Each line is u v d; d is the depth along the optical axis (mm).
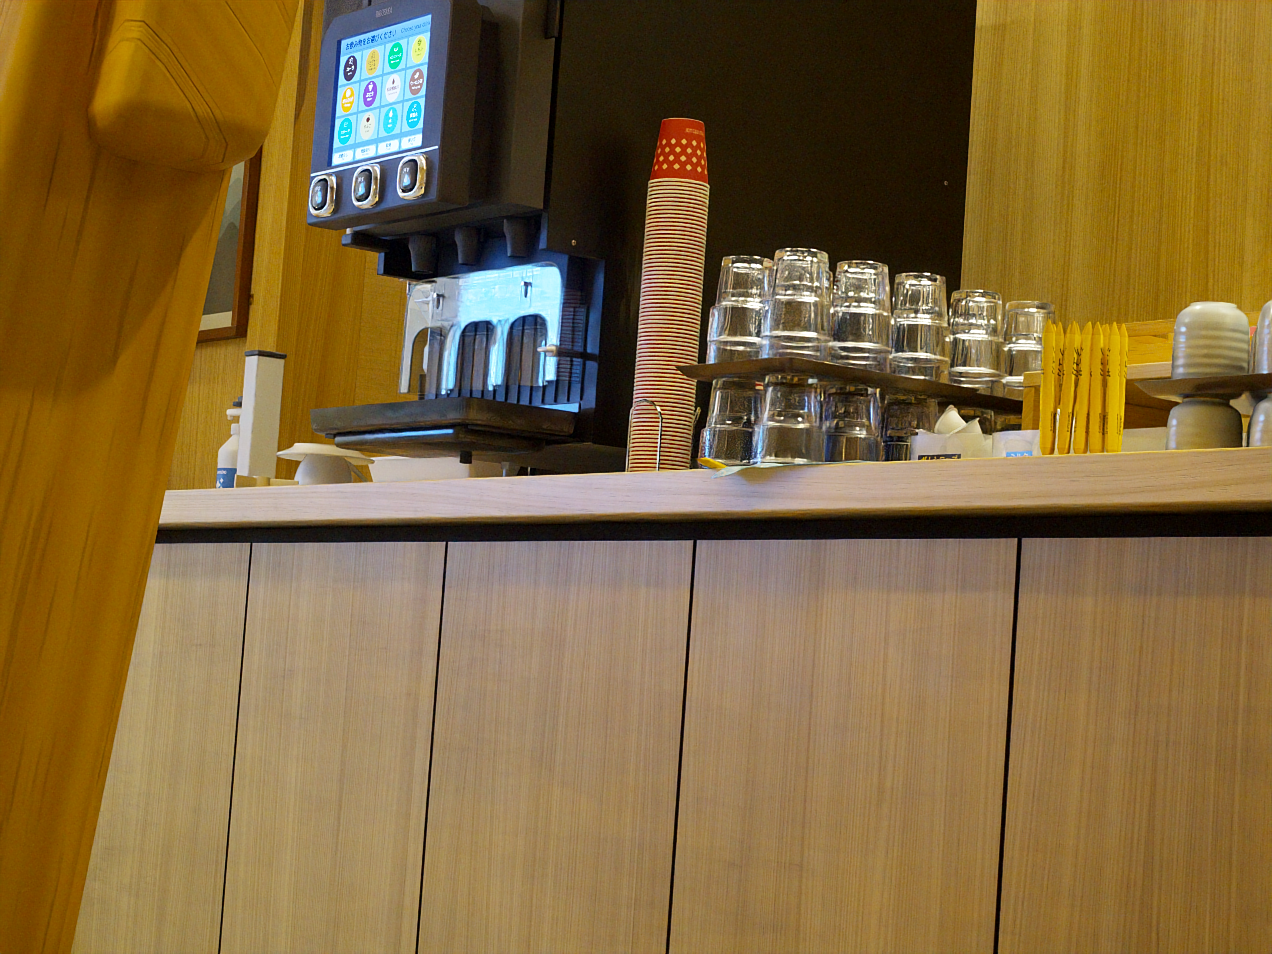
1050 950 2258
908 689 2430
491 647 2968
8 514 249
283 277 5502
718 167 3414
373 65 3359
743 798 2598
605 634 2803
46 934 251
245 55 254
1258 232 3456
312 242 5546
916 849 2400
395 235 3528
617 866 2746
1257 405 2492
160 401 260
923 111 3637
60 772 252
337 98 3426
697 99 3396
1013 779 2314
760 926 2558
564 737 2842
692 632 2688
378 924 3093
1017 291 3796
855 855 2463
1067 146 3746
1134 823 2199
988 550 2367
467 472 3726
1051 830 2272
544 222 3255
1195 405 2556
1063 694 2278
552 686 2869
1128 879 2198
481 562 3002
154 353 260
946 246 3658
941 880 2371
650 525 2834
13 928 249
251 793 3358
